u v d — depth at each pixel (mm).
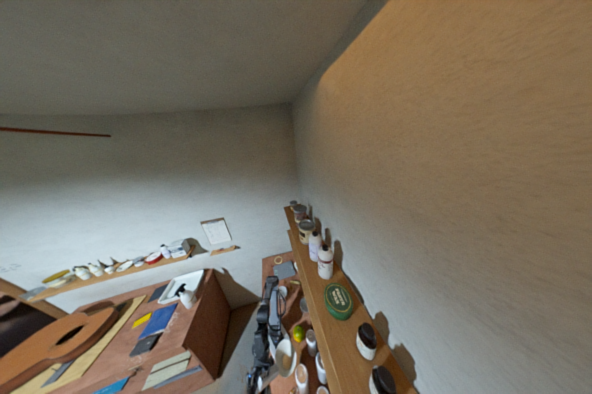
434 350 315
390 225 345
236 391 1367
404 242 318
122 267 1255
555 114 153
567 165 152
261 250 1609
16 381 1013
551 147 156
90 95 631
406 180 286
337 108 476
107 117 921
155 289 1442
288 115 1085
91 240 1214
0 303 2752
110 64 429
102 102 712
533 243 174
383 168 333
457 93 203
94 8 281
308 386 760
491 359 235
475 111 191
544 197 163
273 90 746
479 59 186
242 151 1130
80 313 1250
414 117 254
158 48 371
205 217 1310
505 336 214
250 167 1195
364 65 342
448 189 227
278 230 1535
